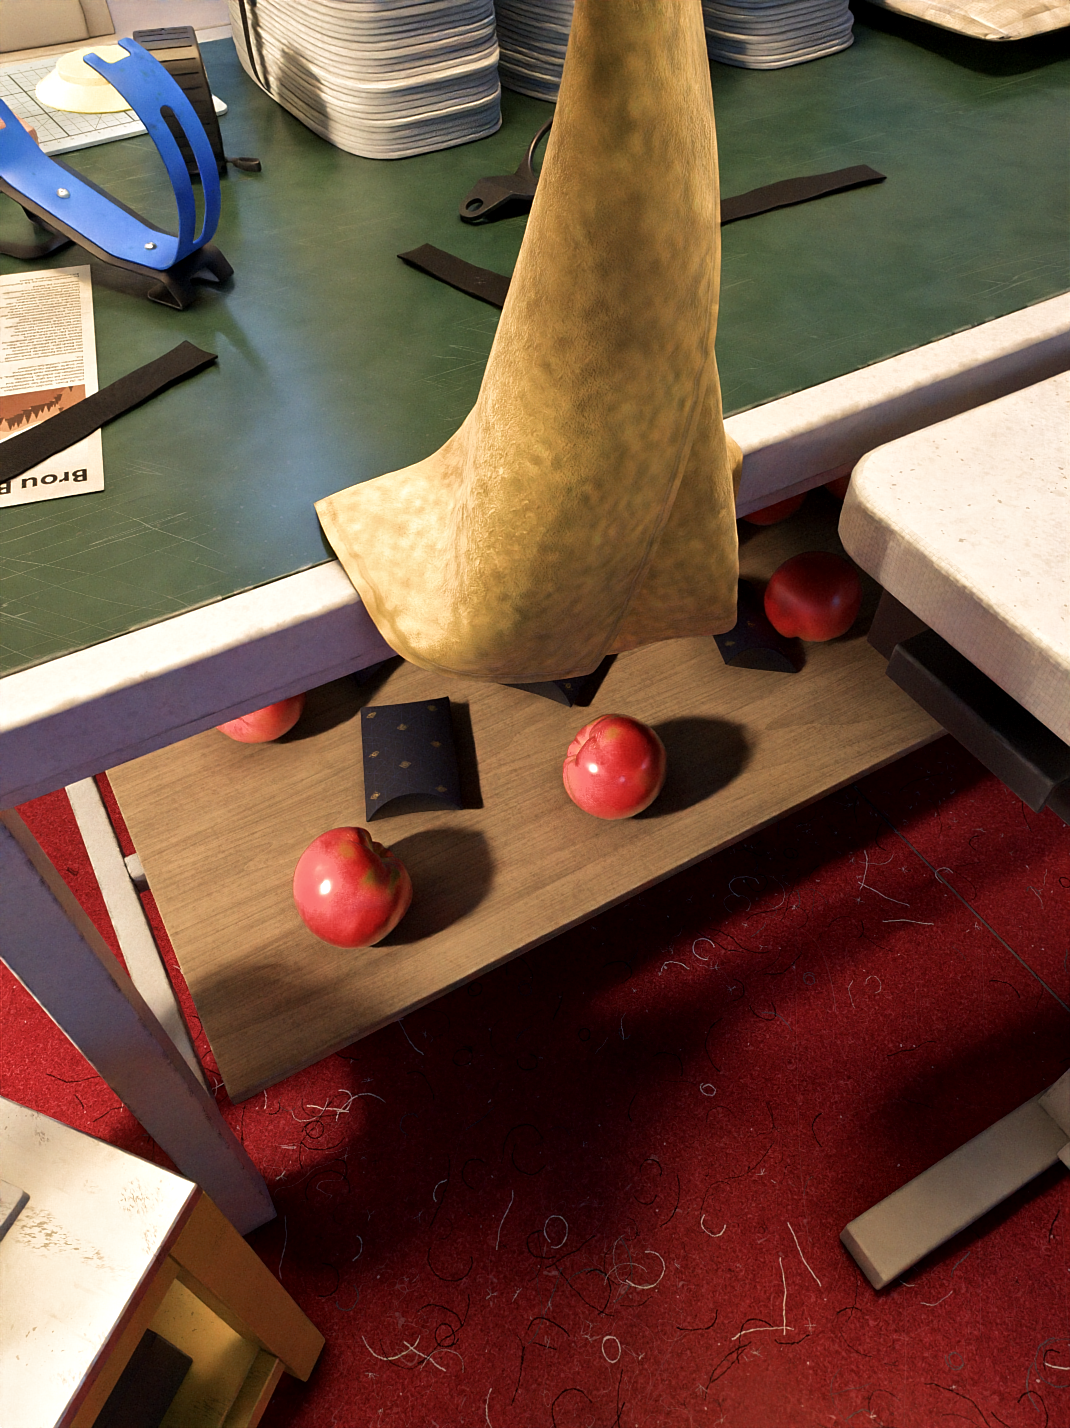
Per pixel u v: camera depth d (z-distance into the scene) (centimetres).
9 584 47.9
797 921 122.7
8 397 57.4
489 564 44.3
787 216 70.9
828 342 60.8
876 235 69.1
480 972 98.9
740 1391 93.1
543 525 43.0
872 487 53.7
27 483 52.6
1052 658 46.3
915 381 58.1
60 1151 60.5
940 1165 100.5
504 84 85.5
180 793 111.5
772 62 87.3
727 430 55.3
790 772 112.8
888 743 115.4
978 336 60.9
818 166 75.8
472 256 67.7
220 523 50.7
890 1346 95.3
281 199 73.0
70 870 127.9
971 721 53.7
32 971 58.2
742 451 54.3
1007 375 61.7
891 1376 93.9
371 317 63.0
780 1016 115.2
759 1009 115.8
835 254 67.5
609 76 33.2
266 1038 94.0
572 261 36.7
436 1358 94.8
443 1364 94.5
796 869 127.3
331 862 93.3
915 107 82.2
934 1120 108.0
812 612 118.8
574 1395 93.0
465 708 119.0
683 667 122.9
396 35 72.2
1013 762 52.2
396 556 48.1
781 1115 108.4
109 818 113.0
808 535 138.0
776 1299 97.7
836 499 142.8
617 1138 106.9
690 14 35.4
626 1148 106.3
